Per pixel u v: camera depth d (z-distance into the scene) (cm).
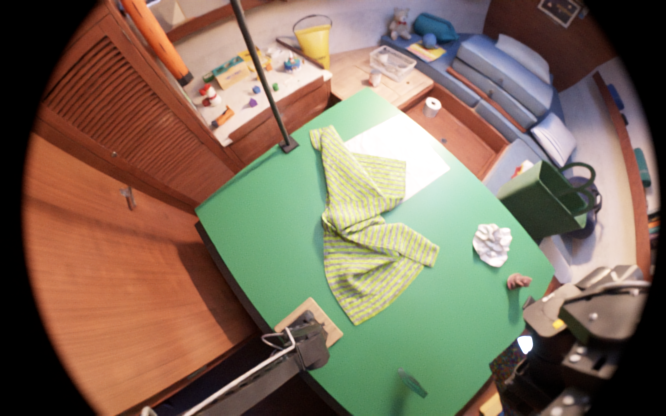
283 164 70.1
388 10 123.1
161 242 61.6
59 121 28.3
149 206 67.5
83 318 20.0
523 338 20.4
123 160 56.5
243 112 97.7
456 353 50.4
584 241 79.0
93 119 38.8
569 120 113.4
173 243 68.6
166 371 29.7
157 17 67.9
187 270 65.7
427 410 44.7
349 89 125.8
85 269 26.4
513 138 109.6
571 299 10.1
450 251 60.4
